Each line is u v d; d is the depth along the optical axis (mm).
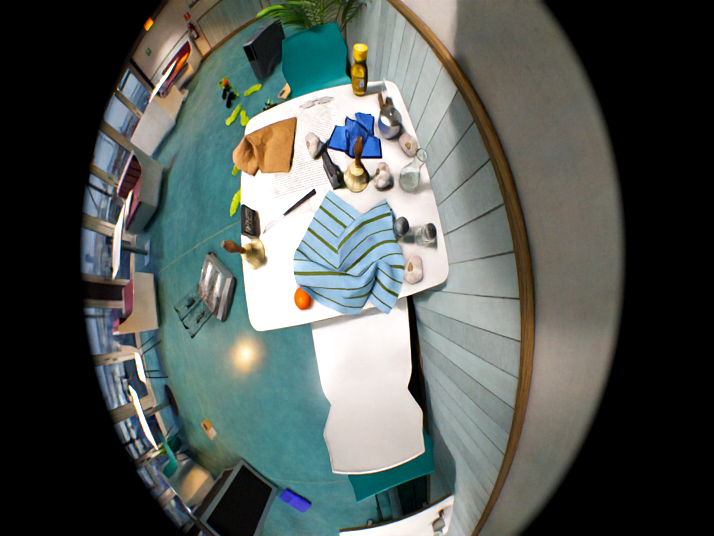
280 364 1141
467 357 502
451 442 597
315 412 1105
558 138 87
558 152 97
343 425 555
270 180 504
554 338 138
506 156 238
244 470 880
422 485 991
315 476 1018
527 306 220
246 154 476
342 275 426
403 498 970
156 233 1232
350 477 465
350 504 966
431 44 311
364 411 621
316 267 428
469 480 350
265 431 1064
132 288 695
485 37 145
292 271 477
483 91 234
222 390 1088
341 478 1021
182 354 1097
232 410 1070
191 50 1106
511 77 140
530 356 198
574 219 89
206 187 1283
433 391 871
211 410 1048
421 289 475
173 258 1204
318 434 1081
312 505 949
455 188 463
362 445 460
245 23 1612
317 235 486
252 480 842
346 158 512
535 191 180
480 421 380
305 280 435
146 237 1224
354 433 516
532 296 208
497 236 319
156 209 1251
